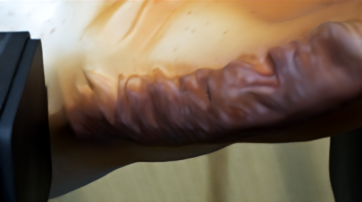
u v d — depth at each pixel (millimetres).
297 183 349
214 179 357
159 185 364
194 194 363
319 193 349
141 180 365
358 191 162
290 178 348
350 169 170
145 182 365
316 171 344
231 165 351
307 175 346
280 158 345
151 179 364
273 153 344
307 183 348
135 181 366
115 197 373
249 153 347
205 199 363
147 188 366
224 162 351
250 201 358
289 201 354
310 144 338
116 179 368
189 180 360
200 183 359
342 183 179
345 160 175
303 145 339
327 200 350
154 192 367
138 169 362
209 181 358
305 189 349
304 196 351
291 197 353
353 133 166
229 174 354
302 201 353
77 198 377
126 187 369
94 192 374
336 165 186
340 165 181
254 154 346
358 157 162
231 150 348
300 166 344
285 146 341
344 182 177
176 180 361
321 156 340
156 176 362
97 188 372
